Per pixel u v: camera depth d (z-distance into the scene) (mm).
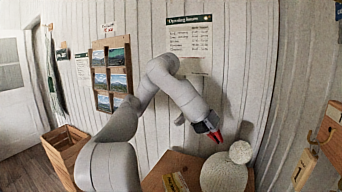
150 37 648
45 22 1111
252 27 456
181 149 740
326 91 164
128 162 197
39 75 2023
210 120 369
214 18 507
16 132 1575
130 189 191
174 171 558
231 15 477
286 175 250
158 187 476
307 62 229
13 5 1404
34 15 1216
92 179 176
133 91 773
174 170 564
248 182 463
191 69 601
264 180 385
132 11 652
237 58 511
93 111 1029
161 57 367
